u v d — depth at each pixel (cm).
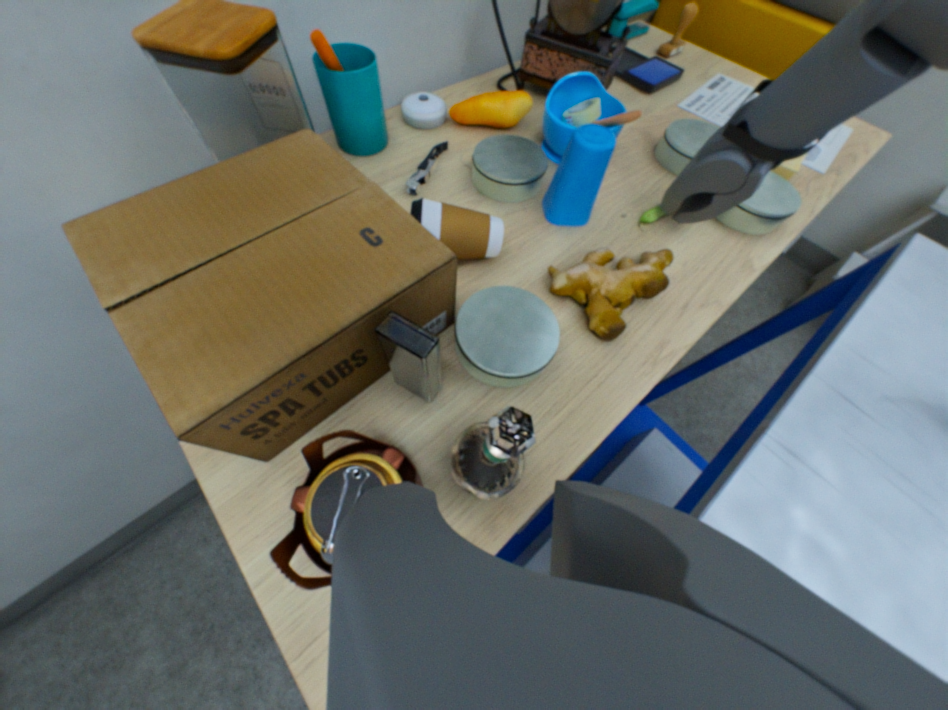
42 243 38.3
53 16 28.4
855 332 33.9
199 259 22.7
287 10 37.9
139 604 88.9
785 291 154.9
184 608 89.1
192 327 20.5
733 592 5.1
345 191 26.8
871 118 123.1
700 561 5.9
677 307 37.2
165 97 36.5
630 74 59.4
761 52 69.5
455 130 50.4
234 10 29.6
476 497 26.9
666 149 47.9
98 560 90.6
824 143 54.9
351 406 29.7
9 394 47.3
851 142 55.8
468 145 48.8
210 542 96.3
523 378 29.7
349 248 24.1
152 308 20.9
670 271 39.6
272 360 19.8
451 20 50.8
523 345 29.8
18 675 81.4
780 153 27.9
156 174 40.7
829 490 26.4
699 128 48.5
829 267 151.6
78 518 74.5
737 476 26.5
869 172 131.0
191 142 40.8
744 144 29.1
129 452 70.6
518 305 31.8
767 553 24.1
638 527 7.8
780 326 57.8
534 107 54.8
